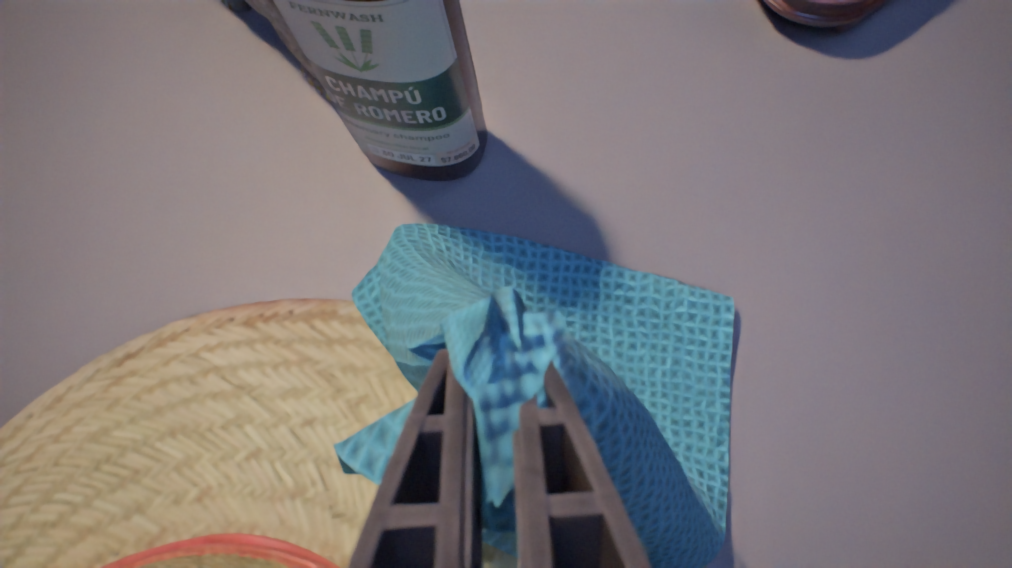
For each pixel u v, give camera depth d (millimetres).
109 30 393
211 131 367
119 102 377
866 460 290
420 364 168
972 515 280
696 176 336
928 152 330
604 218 333
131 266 346
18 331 340
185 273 342
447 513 83
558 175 342
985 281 309
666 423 296
